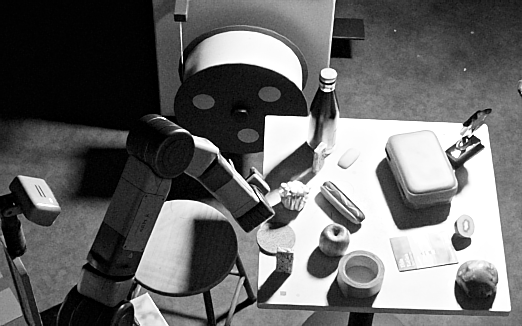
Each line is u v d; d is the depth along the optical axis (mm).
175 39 3420
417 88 3961
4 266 3403
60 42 4088
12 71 3981
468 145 2753
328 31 3369
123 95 3909
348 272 2530
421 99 3925
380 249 2575
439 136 2818
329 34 3379
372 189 2696
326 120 2659
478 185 2711
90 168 3679
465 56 4080
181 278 2831
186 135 1950
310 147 2762
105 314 1983
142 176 1944
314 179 2714
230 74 3203
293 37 3395
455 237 2602
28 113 3842
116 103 3882
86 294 1999
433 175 2633
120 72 3986
